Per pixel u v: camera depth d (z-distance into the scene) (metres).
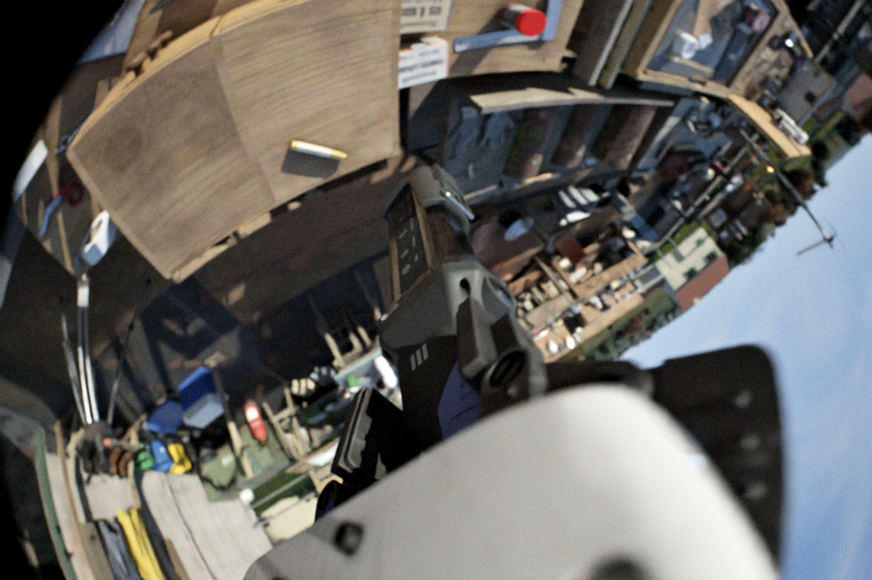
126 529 1.002
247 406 2.767
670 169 1.791
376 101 0.342
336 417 3.836
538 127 1.067
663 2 0.502
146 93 0.096
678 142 1.587
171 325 1.359
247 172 0.302
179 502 2.105
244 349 2.148
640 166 1.659
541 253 4.418
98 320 0.787
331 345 2.219
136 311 0.863
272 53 0.183
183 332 1.489
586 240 4.987
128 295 0.922
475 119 0.923
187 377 1.804
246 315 1.876
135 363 1.239
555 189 3.070
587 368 0.059
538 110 0.992
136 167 0.154
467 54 0.568
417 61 0.476
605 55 0.696
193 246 0.318
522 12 0.443
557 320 4.511
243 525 3.135
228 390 2.378
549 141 1.261
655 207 5.449
